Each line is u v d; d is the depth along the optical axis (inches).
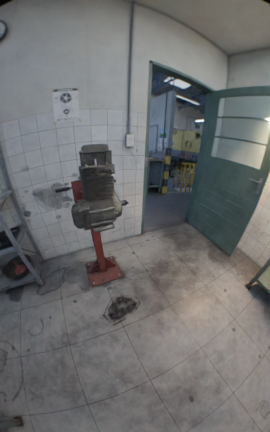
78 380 24.87
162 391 23.92
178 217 94.67
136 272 55.46
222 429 13.31
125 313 41.78
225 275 54.42
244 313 39.80
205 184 66.01
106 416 18.39
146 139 44.91
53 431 12.58
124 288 49.36
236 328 35.92
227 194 55.69
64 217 51.19
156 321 39.90
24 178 34.86
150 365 29.54
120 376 26.99
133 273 55.01
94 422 16.76
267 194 45.65
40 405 17.15
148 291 48.66
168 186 162.03
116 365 29.27
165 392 23.66
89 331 36.29
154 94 174.93
